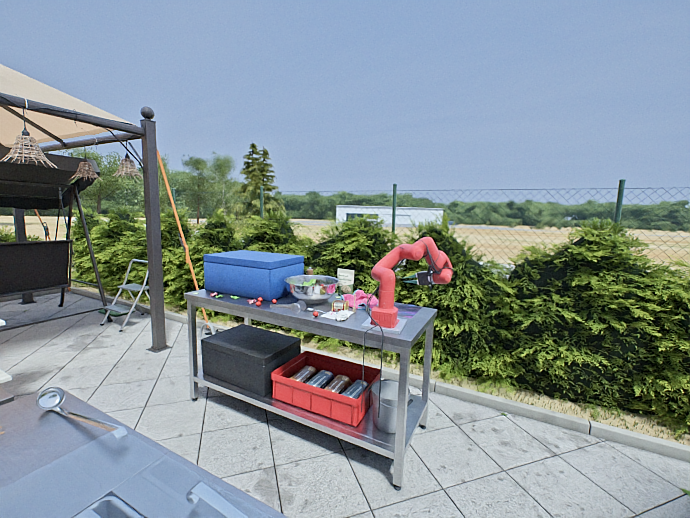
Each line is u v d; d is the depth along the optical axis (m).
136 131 2.786
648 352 2.221
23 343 3.187
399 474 1.583
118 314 4.075
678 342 2.122
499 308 2.648
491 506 1.529
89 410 0.765
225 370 2.174
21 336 3.357
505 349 2.644
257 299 2.097
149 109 2.837
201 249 4.216
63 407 0.774
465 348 2.758
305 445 1.897
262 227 3.643
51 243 3.609
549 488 1.643
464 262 2.780
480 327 2.693
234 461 1.758
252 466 1.727
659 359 2.213
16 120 3.359
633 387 2.314
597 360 2.342
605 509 1.532
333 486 1.615
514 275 2.589
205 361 2.267
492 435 2.035
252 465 1.734
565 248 2.427
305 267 3.452
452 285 2.802
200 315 4.064
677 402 2.210
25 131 2.155
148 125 2.846
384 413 1.711
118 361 2.888
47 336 3.378
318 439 1.951
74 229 5.490
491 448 1.918
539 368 2.438
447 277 1.739
